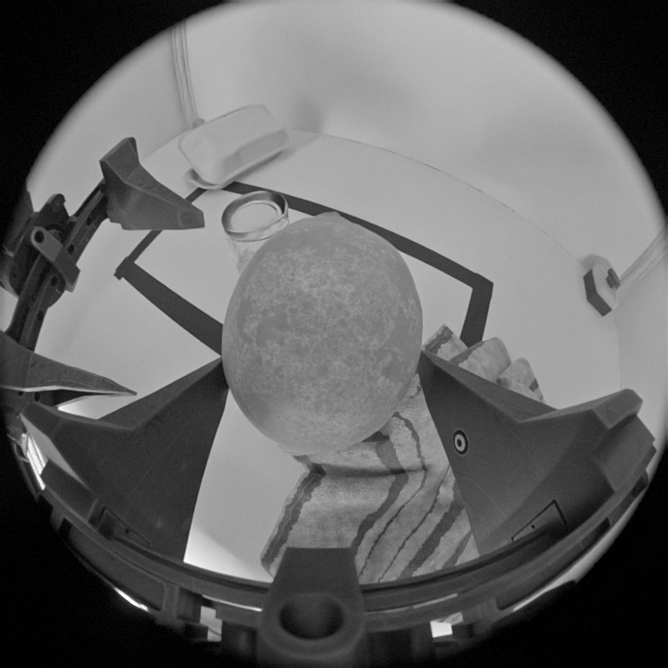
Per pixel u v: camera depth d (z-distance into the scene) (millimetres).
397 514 176
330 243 73
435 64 210
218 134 265
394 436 153
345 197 338
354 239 75
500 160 313
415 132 356
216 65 299
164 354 228
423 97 283
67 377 52
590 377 244
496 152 304
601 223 248
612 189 178
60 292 76
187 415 66
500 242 330
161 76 262
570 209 286
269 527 170
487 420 57
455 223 335
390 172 380
